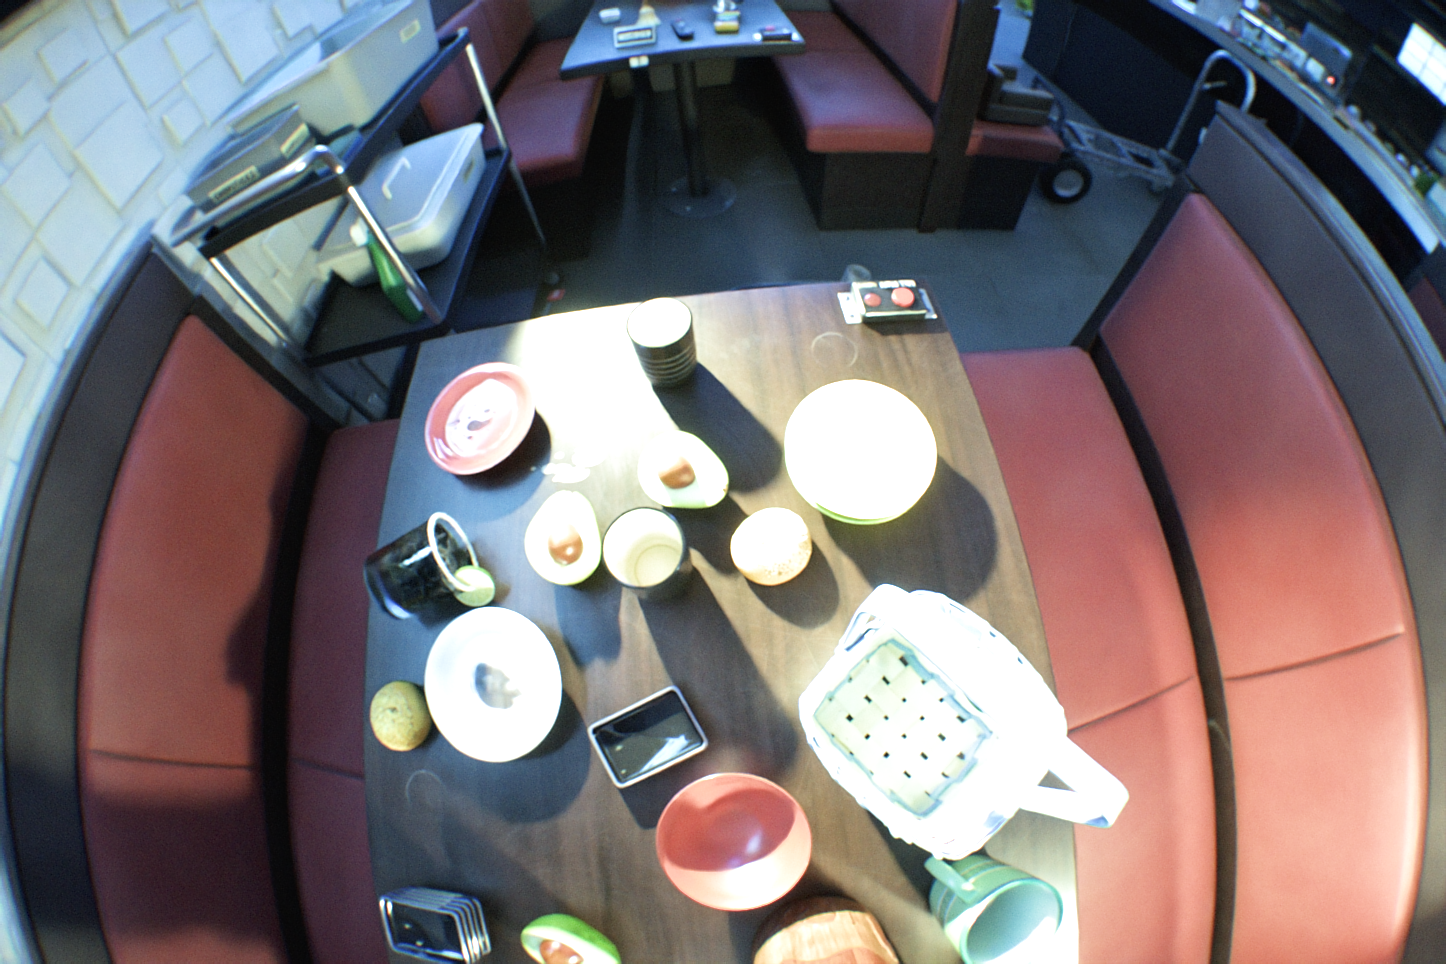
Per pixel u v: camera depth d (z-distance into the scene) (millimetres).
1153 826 489
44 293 250
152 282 435
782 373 588
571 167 1415
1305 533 385
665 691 414
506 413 560
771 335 616
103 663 274
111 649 295
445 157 1046
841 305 635
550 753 404
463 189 1091
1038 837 333
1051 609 697
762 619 460
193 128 514
